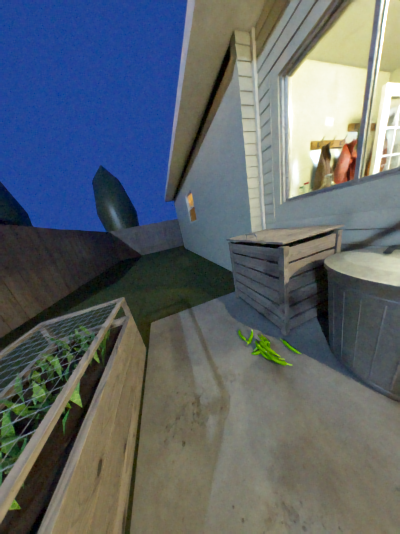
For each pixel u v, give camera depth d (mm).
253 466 498
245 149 1363
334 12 767
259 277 1088
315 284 967
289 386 699
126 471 517
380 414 552
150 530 427
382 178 735
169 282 2565
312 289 969
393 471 437
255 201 1531
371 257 600
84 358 493
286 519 402
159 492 487
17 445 433
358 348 623
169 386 817
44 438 302
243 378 777
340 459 476
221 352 960
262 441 548
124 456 530
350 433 523
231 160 1602
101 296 2740
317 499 420
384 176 739
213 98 1603
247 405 662
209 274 2532
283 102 1116
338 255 736
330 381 684
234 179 1646
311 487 439
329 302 755
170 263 4162
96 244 5555
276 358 823
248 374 791
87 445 395
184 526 422
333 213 977
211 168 2106
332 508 403
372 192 781
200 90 1557
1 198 6720
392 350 521
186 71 1341
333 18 773
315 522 390
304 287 942
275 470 481
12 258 2382
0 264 2188
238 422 613
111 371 599
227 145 1596
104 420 482
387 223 754
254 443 548
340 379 684
